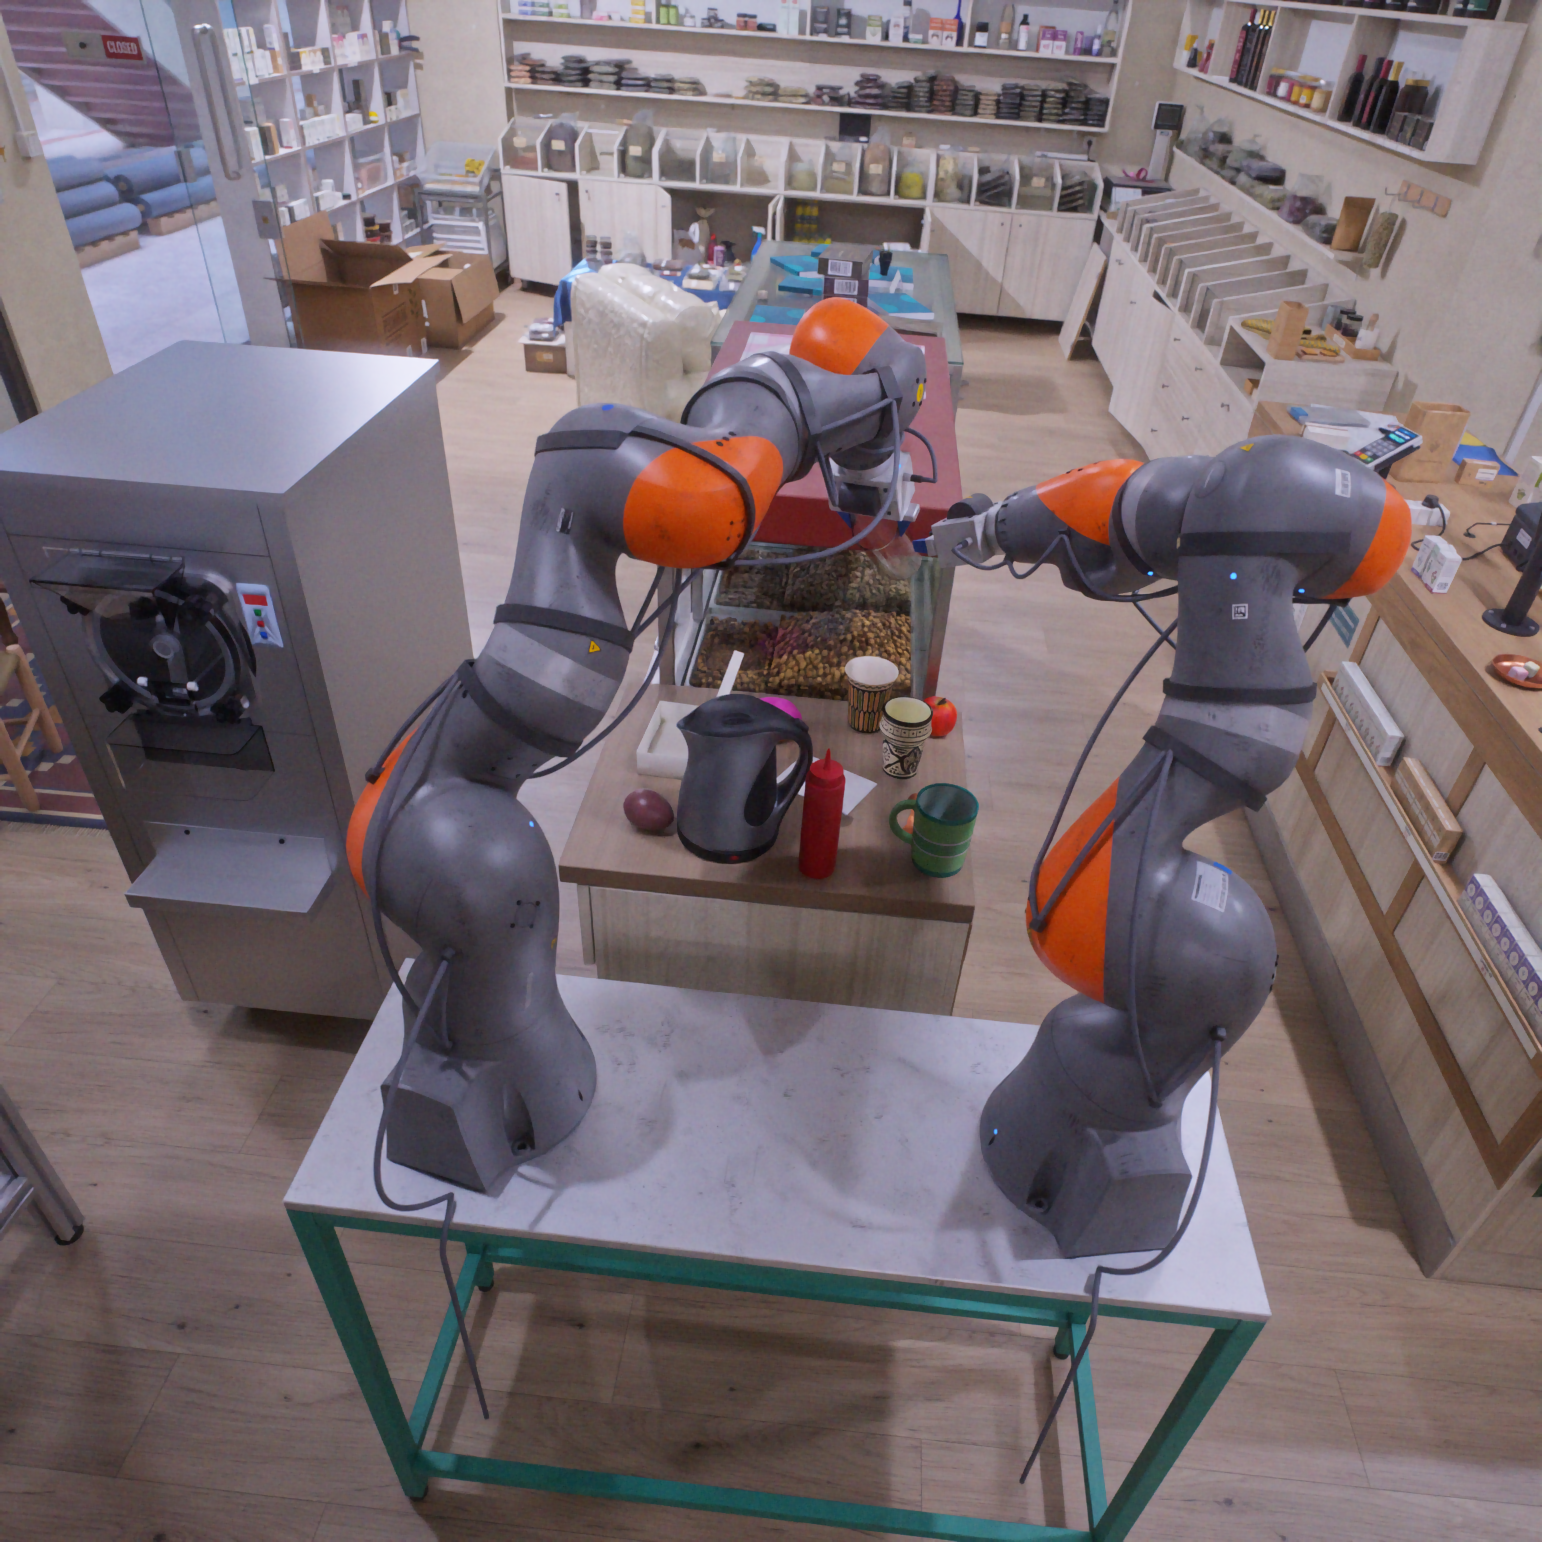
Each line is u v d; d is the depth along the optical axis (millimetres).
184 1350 1851
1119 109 6910
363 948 2167
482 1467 1617
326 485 1723
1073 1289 1153
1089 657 3913
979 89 6833
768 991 1669
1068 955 1046
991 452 5515
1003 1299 1172
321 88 6003
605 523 1035
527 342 6022
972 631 4015
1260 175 5022
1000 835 3082
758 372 1141
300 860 2032
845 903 1545
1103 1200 1115
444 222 7142
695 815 1538
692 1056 1370
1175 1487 1768
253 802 1956
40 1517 1646
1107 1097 1116
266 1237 2019
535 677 1021
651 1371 1869
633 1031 1396
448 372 6044
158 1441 1738
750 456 1049
